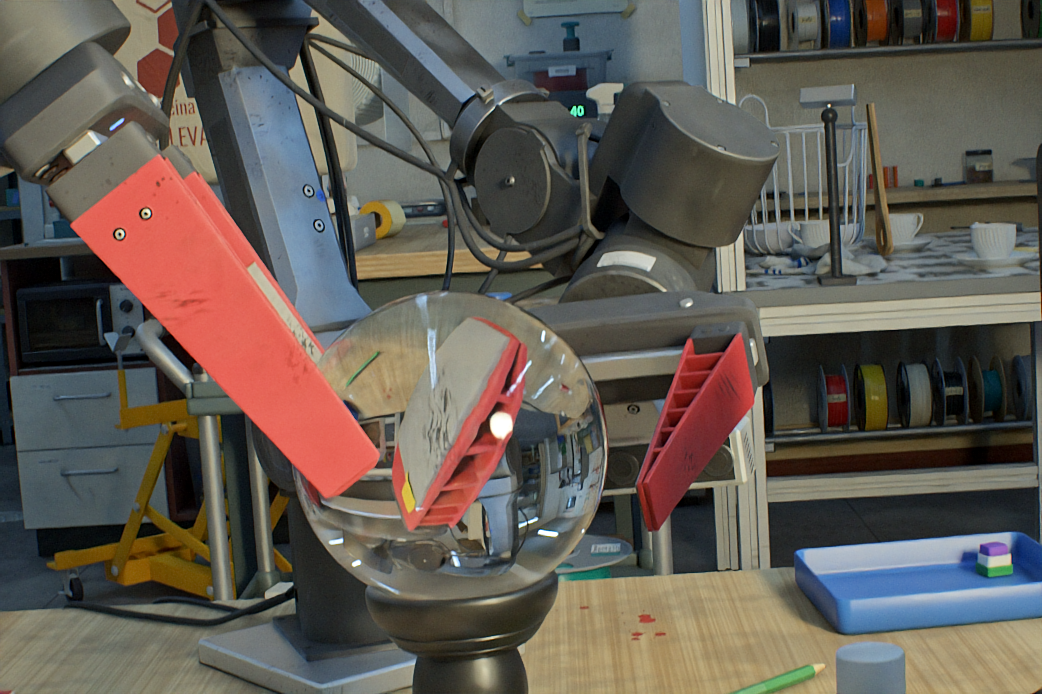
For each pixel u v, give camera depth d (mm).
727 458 781
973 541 1151
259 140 1018
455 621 549
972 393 5136
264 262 1012
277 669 979
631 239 806
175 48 1041
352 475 524
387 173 5295
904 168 5281
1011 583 1099
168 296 503
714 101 816
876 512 4813
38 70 525
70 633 1133
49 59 525
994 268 3105
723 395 701
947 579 1120
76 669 1050
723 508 4206
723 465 782
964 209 5294
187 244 502
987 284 2950
